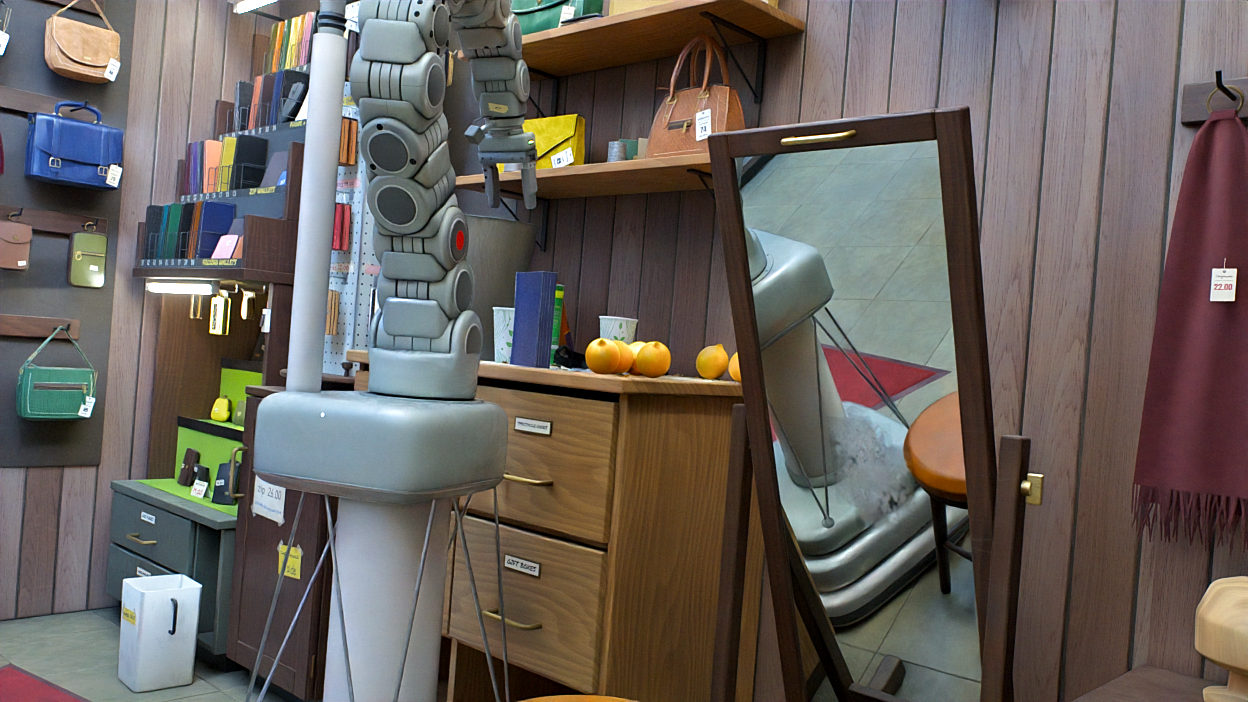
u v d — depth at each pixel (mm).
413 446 1442
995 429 1736
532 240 2211
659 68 2302
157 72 3226
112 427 3190
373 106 1424
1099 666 1603
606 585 1739
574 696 1428
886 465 1565
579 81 2479
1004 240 1742
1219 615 1353
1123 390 1600
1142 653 1562
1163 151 1579
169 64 3251
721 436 1920
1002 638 1418
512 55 1750
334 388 2645
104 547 3194
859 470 1602
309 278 1570
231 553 2676
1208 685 1467
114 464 3201
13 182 2949
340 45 1579
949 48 1828
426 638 1541
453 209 1553
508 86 1788
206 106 3344
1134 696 1387
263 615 2541
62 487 3097
